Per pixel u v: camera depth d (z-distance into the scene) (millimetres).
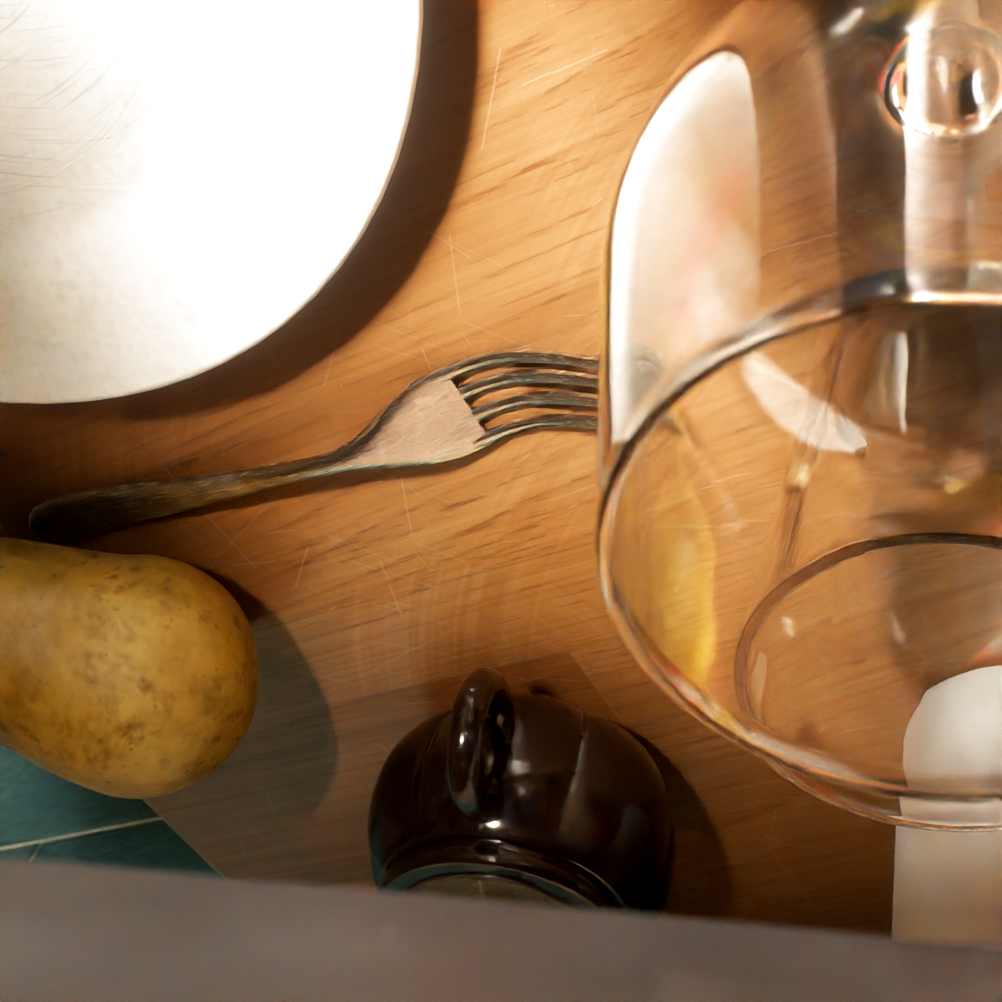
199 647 414
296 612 455
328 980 79
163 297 358
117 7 318
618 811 420
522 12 312
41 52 330
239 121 323
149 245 350
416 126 335
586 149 330
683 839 491
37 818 864
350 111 313
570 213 342
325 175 324
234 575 449
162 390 405
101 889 91
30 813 872
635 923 94
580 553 413
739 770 461
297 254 340
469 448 389
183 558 449
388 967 82
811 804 465
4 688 410
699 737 455
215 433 411
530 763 419
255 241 341
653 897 434
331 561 436
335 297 371
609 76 317
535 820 412
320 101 313
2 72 335
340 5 298
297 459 411
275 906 91
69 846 827
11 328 375
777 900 503
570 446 388
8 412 422
